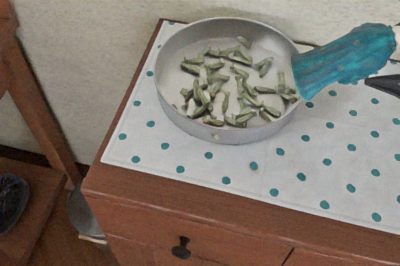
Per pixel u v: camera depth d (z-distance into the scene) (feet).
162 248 2.393
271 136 2.121
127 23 2.805
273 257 2.032
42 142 4.087
